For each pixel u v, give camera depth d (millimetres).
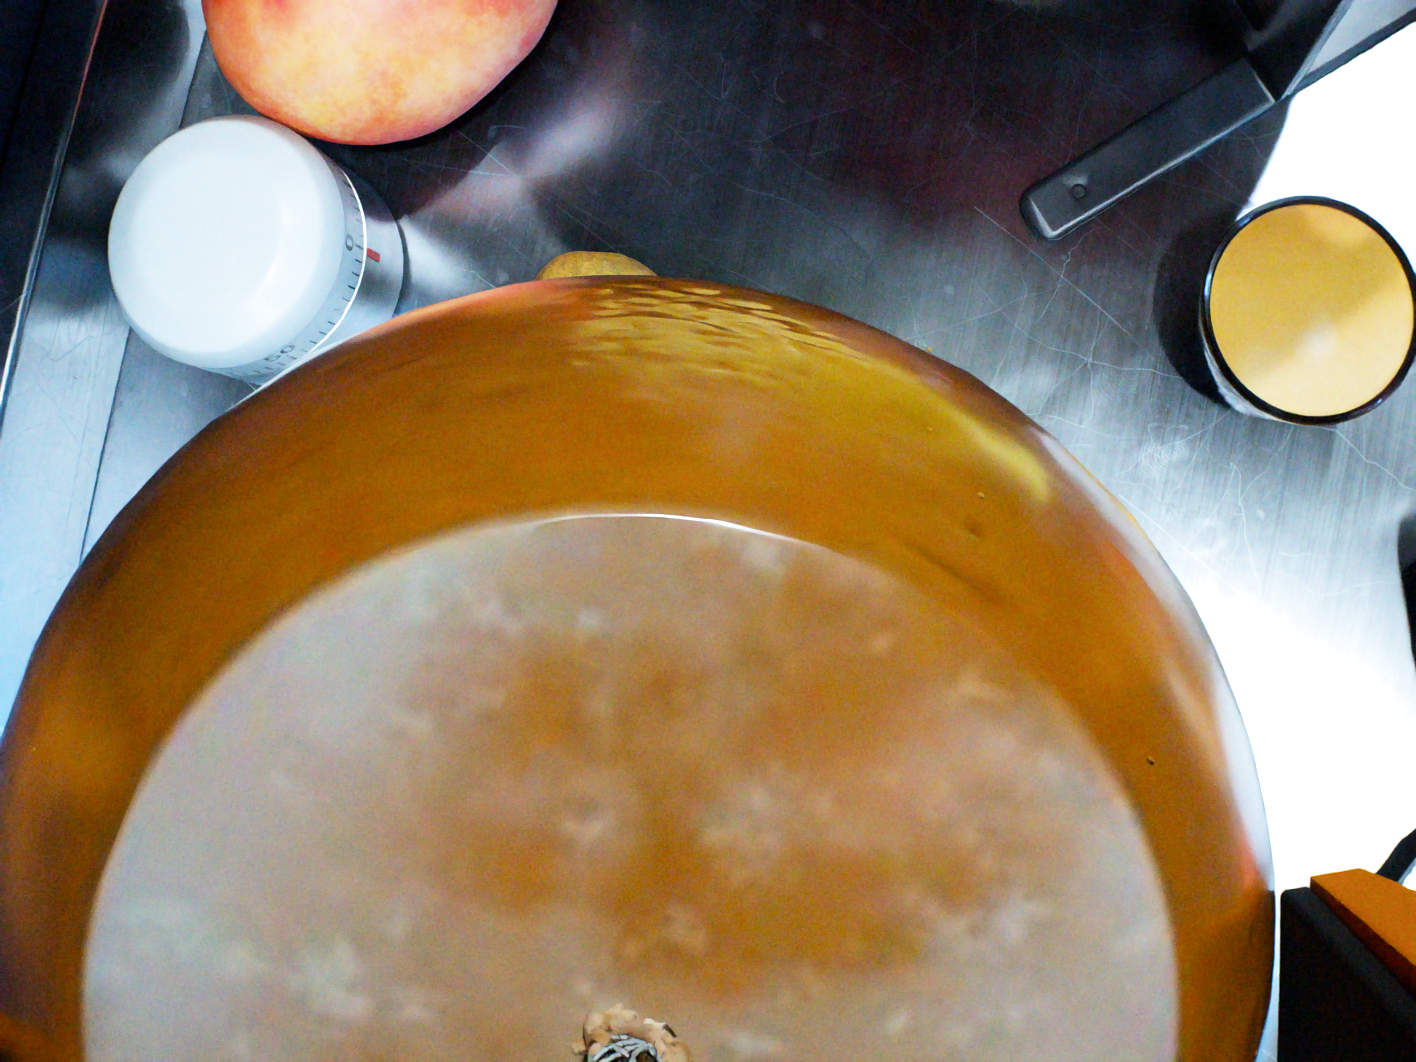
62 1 415
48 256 417
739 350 90
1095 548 90
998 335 438
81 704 84
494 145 459
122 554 90
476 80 417
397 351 93
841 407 87
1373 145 427
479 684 79
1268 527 427
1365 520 423
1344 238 369
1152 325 433
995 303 439
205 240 403
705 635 80
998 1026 80
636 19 455
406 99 407
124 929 79
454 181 460
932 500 84
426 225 460
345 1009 79
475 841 79
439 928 79
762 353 90
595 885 80
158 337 408
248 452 89
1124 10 437
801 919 80
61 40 414
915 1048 80
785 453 83
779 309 98
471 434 84
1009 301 438
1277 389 370
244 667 79
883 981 80
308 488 84
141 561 88
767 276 447
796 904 80
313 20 388
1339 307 369
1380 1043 82
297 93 399
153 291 405
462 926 79
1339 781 421
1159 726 85
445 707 79
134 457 469
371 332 99
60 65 414
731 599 80
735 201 449
